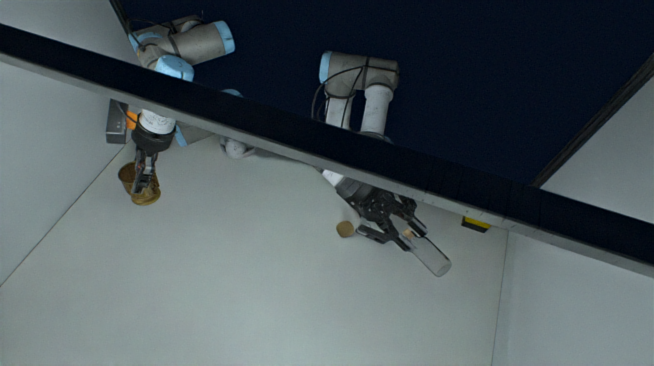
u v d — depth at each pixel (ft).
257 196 3.581
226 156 3.838
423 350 2.854
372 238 2.071
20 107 2.751
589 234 0.806
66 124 3.161
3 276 3.064
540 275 2.519
